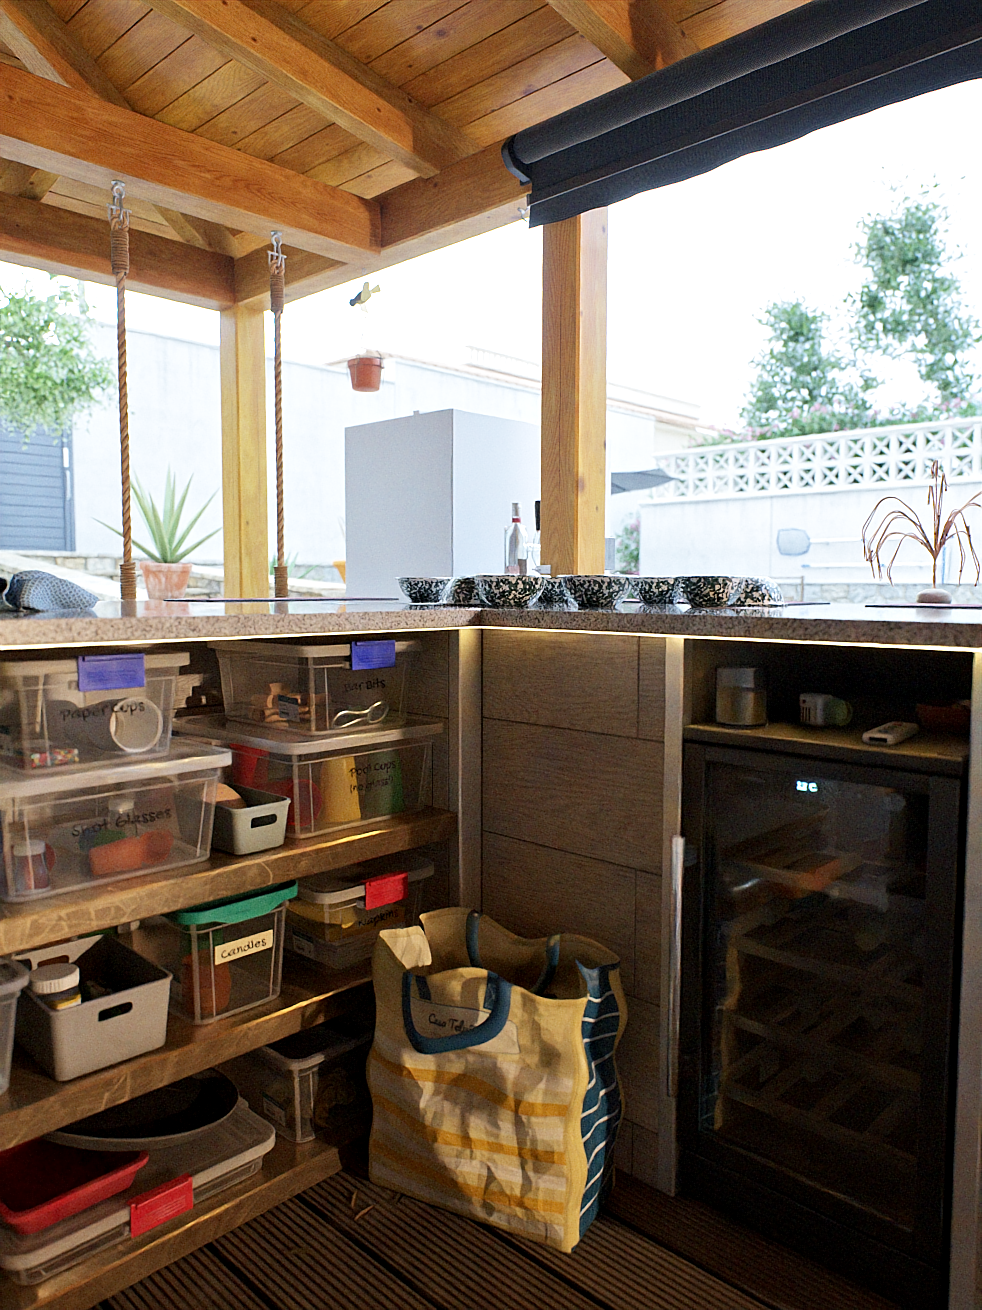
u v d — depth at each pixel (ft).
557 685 5.283
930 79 6.163
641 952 4.976
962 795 3.858
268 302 12.190
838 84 6.594
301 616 4.628
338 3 8.074
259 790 5.081
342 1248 4.545
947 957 3.890
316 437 38.742
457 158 9.741
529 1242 4.590
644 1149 5.028
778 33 6.660
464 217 9.395
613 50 7.514
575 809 5.239
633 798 4.961
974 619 3.971
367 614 4.923
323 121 9.840
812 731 4.518
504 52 8.474
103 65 9.285
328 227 9.763
